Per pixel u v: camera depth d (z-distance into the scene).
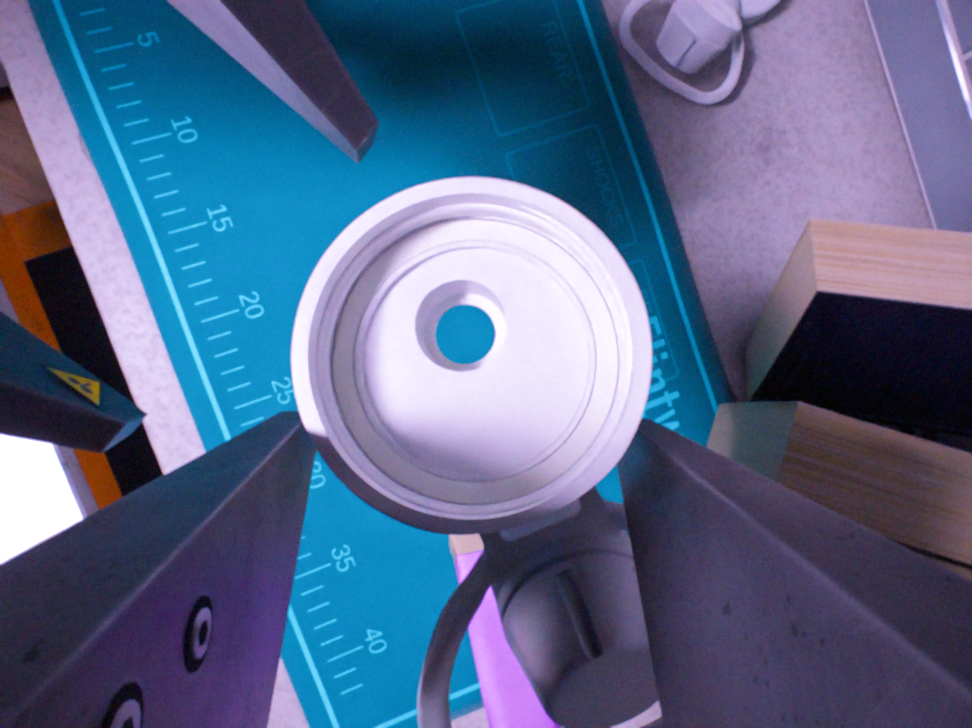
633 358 0.122
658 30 0.387
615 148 0.380
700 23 0.335
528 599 0.141
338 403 0.135
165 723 0.065
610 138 0.379
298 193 0.350
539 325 0.137
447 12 0.363
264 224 0.347
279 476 0.109
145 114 0.337
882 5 0.397
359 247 0.127
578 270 0.136
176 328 0.340
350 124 0.106
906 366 0.314
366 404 0.135
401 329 0.138
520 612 0.142
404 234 0.138
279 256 0.348
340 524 0.353
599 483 0.378
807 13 0.403
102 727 0.052
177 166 0.340
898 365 0.315
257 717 0.100
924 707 0.053
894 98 0.413
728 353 0.394
